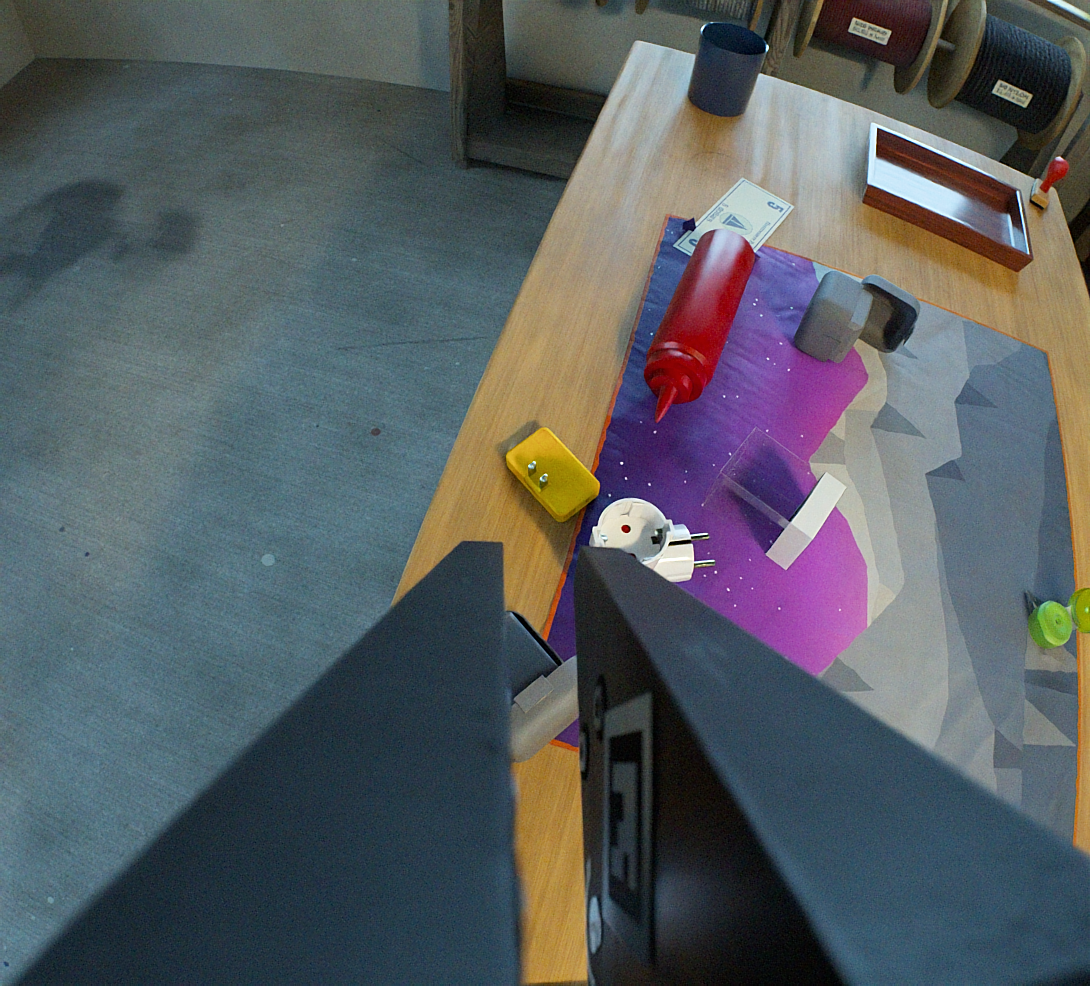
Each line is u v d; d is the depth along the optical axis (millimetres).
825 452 561
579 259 634
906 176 754
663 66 820
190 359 1639
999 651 494
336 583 1420
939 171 772
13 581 1331
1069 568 535
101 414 1545
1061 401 625
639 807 59
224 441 1543
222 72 2254
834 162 758
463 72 1702
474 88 1833
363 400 1625
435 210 1940
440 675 54
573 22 1907
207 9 2062
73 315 1677
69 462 1478
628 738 66
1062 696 480
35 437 1498
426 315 1756
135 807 1164
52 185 1923
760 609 493
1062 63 1298
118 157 1996
